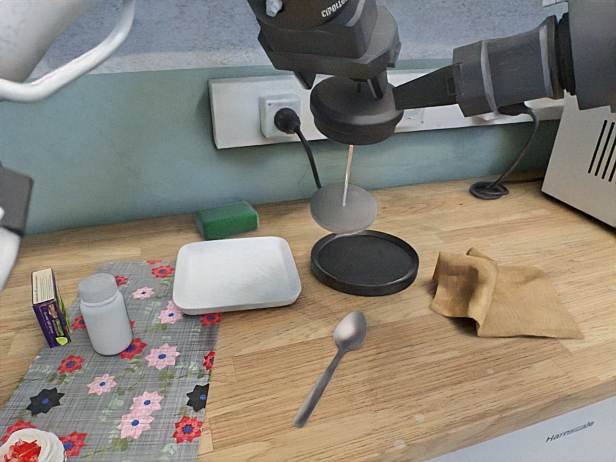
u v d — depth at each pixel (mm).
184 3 720
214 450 422
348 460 413
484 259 601
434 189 1012
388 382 499
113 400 474
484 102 322
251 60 797
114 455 415
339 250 734
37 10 136
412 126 903
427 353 540
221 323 592
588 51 283
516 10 906
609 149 795
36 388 488
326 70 360
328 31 310
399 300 636
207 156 858
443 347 549
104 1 685
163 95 780
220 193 904
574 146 868
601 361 523
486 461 550
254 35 778
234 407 468
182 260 699
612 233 817
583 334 567
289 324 590
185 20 733
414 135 978
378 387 492
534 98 316
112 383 496
